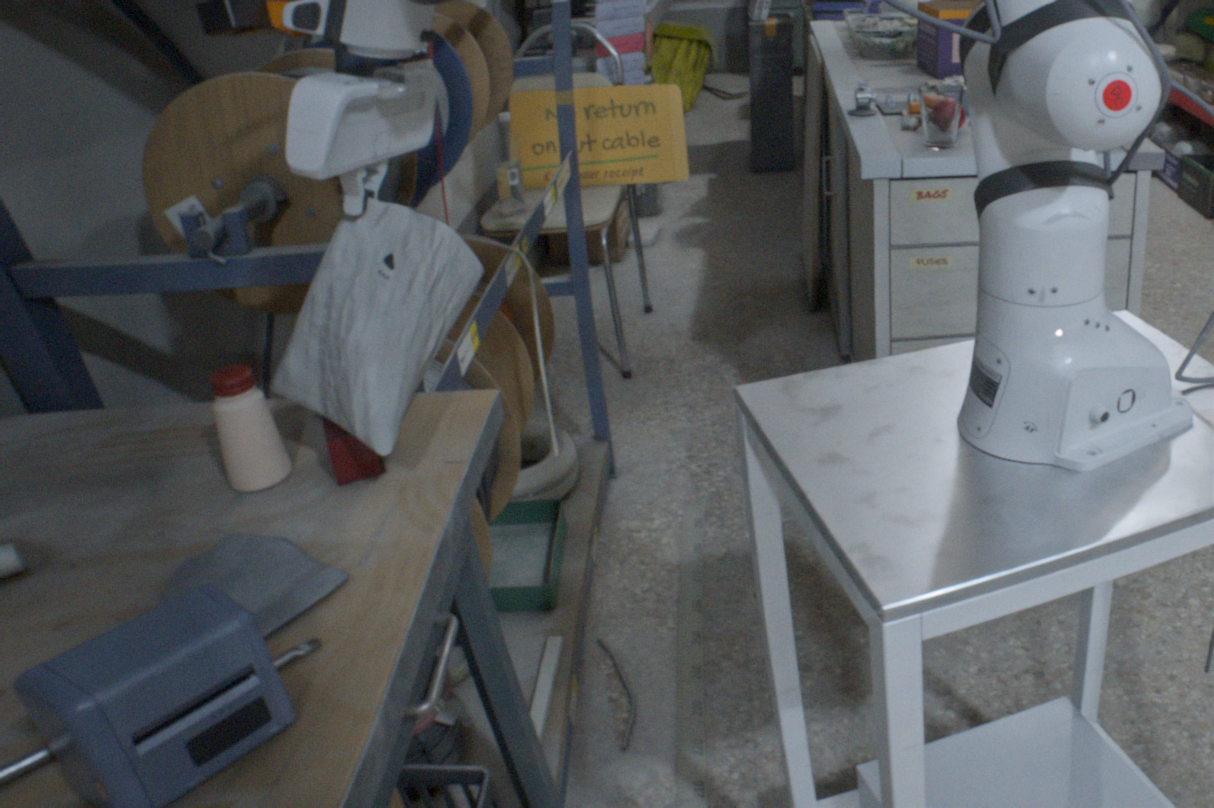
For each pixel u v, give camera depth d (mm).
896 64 3009
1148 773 1614
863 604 772
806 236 3579
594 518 2070
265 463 781
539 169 2934
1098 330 916
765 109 4708
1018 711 1756
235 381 753
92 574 665
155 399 1110
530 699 1540
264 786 504
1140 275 2240
